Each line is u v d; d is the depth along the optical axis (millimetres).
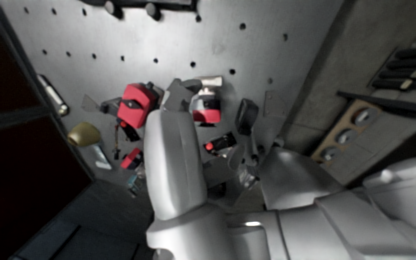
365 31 695
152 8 185
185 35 226
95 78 290
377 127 845
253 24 205
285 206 236
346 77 879
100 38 235
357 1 619
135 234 5231
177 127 77
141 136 388
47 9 205
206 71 265
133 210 3093
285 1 178
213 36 224
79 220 5870
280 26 200
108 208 3405
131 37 233
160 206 62
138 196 2481
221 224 64
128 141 408
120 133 391
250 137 349
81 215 4903
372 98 687
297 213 66
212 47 236
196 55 247
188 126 83
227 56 243
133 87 191
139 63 264
